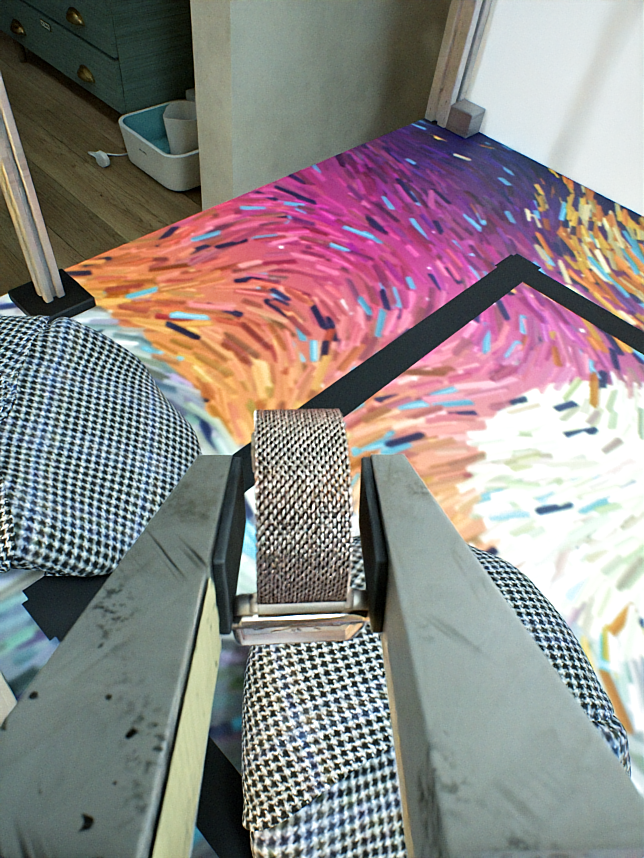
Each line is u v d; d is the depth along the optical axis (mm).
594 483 539
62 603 425
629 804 61
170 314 616
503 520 506
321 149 1517
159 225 1974
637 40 732
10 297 598
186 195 2096
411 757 78
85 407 443
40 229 538
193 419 537
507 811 60
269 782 299
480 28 842
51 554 381
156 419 477
